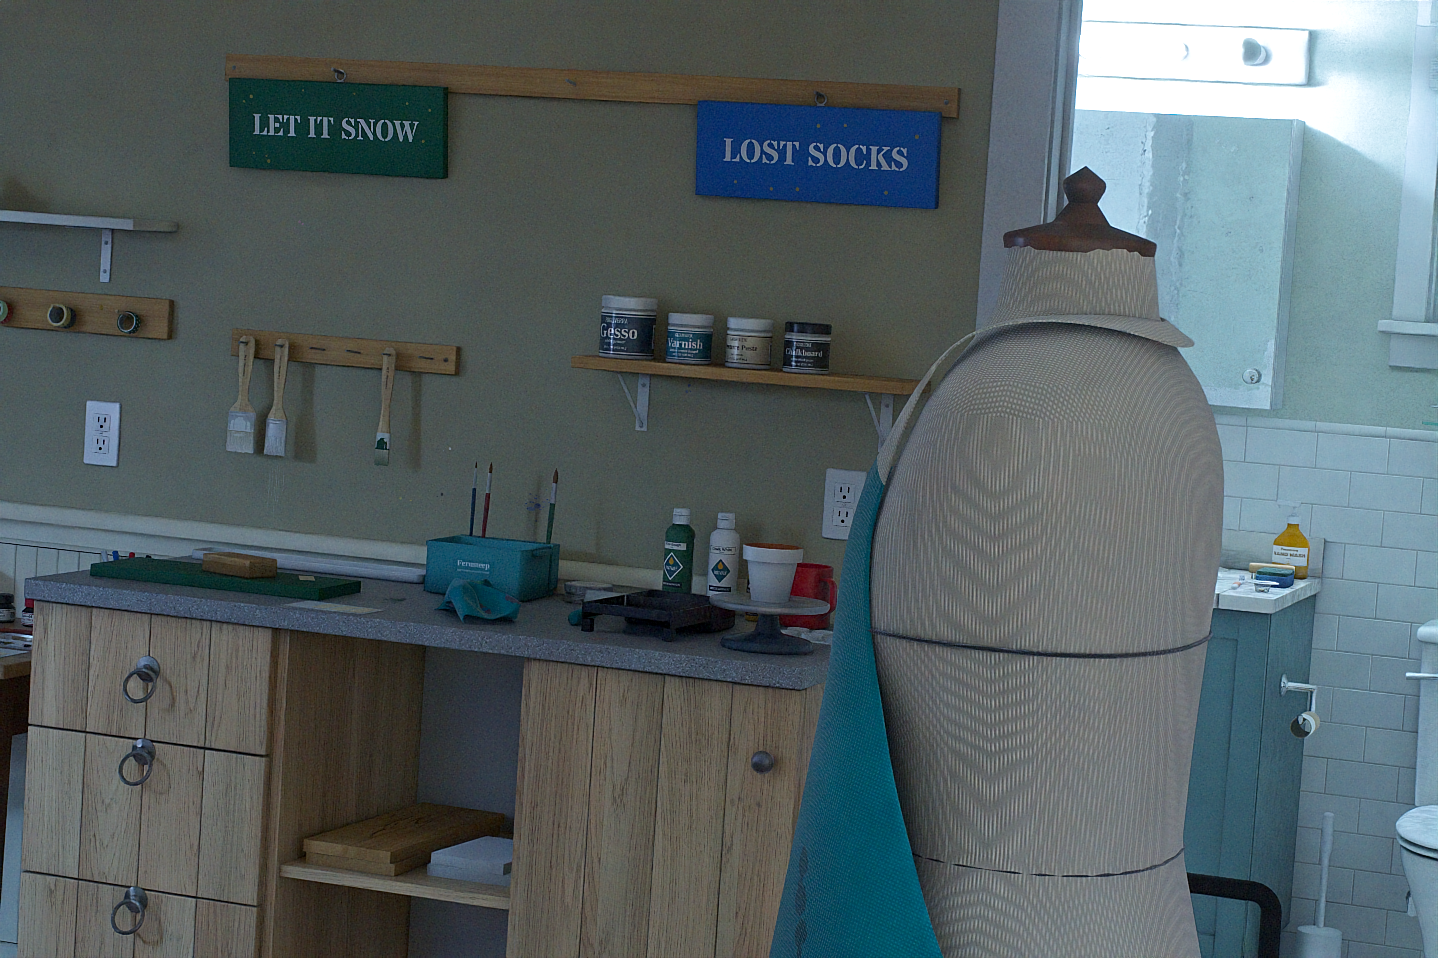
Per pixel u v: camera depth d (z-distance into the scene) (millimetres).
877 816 2095
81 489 5570
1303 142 6765
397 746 5228
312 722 4935
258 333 5409
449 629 4696
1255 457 6838
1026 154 4916
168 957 4919
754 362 4999
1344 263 6749
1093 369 2057
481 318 5278
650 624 4862
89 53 5520
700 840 4592
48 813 4984
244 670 4846
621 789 4632
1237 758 6344
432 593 5105
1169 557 2079
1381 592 6756
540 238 5233
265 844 4870
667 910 4616
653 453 5180
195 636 4874
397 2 5305
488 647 4674
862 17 5016
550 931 4684
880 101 4994
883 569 2096
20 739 5640
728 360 5014
